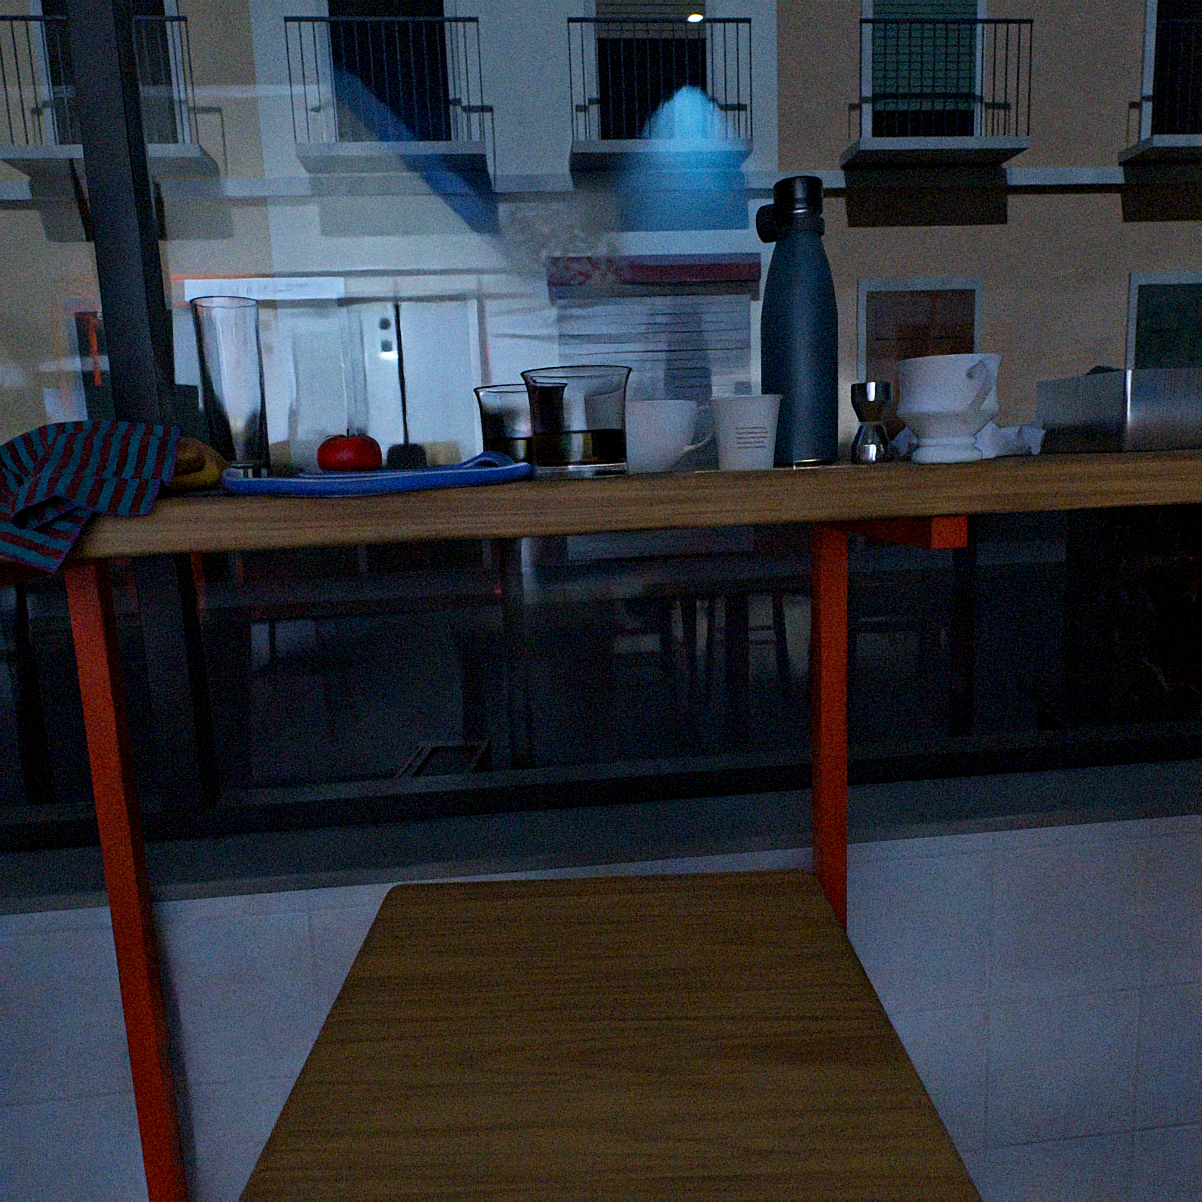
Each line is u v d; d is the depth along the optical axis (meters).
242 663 5.582
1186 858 1.126
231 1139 1.054
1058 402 0.940
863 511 0.645
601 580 7.774
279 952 1.025
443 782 1.180
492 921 0.620
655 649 5.490
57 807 1.148
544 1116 0.435
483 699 4.513
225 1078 1.042
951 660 2.832
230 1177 1.061
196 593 1.135
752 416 0.759
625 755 3.589
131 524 0.596
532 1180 0.396
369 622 6.837
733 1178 0.393
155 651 1.088
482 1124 0.431
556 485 0.622
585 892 0.655
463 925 0.616
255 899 1.013
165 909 1.005
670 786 1.180
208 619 7.158
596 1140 0.418
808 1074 0.456
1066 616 2.212
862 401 0.827
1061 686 2.267
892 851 1.084
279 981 1.031
